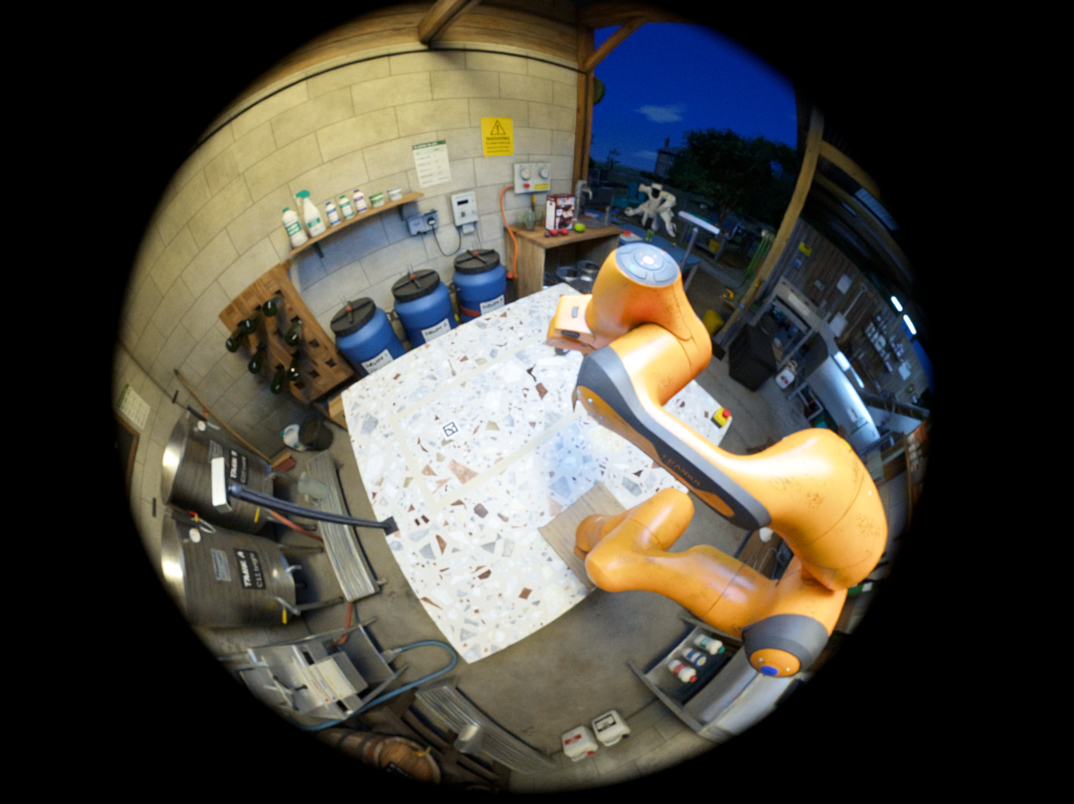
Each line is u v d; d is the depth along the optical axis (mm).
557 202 1270
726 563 192
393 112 537
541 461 800
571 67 563
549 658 774
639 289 194
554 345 456
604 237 1810
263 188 396
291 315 878
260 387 1078
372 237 1075
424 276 1276
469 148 954
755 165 1442
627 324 254
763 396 1771
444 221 1285
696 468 148
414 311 1255
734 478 126
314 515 337
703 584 187
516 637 453
